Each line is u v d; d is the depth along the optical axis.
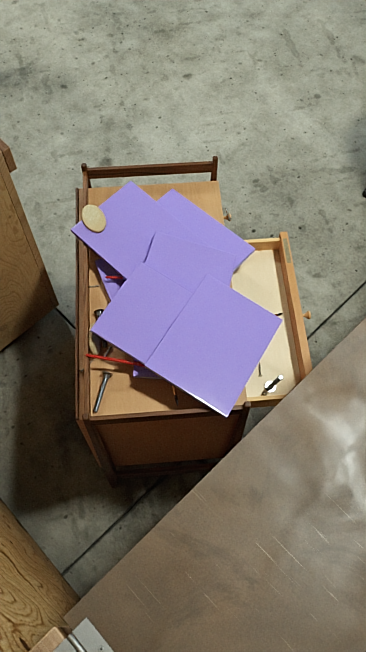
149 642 0.580
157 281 1.165
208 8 2.387
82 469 1.581
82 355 1.169
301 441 0.670
